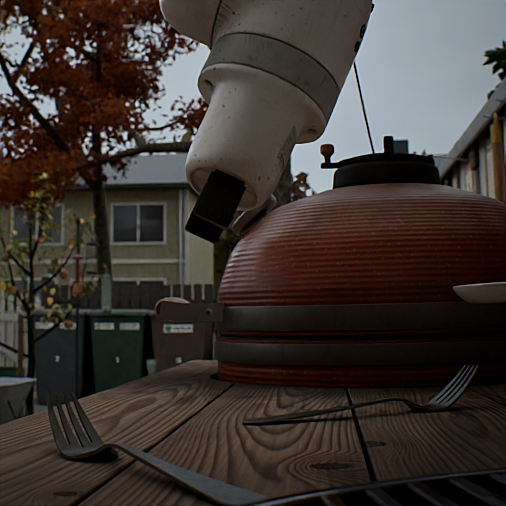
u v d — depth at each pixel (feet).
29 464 1.490
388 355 3.028
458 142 11.170
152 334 31.822
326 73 1.668
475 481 1.123
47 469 1.445
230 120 1.611
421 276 3.075
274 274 3.326
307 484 1.305
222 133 1.605
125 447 1.455
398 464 1.451
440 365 3.011
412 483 1.095
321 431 1.910
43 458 1.558
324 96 1.667
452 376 3.005
